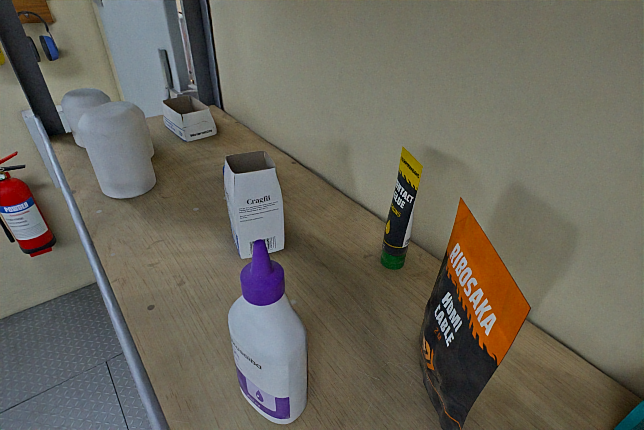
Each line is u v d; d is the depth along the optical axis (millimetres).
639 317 327
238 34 723
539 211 365
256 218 443
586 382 352
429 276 458
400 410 324
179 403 324
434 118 426
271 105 714
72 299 2259
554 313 390
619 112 289
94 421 1697
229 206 450
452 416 294
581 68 299
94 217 535
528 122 345
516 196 379
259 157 462
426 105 429
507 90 350
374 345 376
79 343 2017
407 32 416
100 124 510
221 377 344
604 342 359
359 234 521
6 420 1694
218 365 354
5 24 638
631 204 303
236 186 413
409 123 458
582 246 345
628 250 316
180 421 312
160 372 347
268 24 629
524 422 320
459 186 430
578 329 375
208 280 442
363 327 394
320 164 647
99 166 542
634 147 289
